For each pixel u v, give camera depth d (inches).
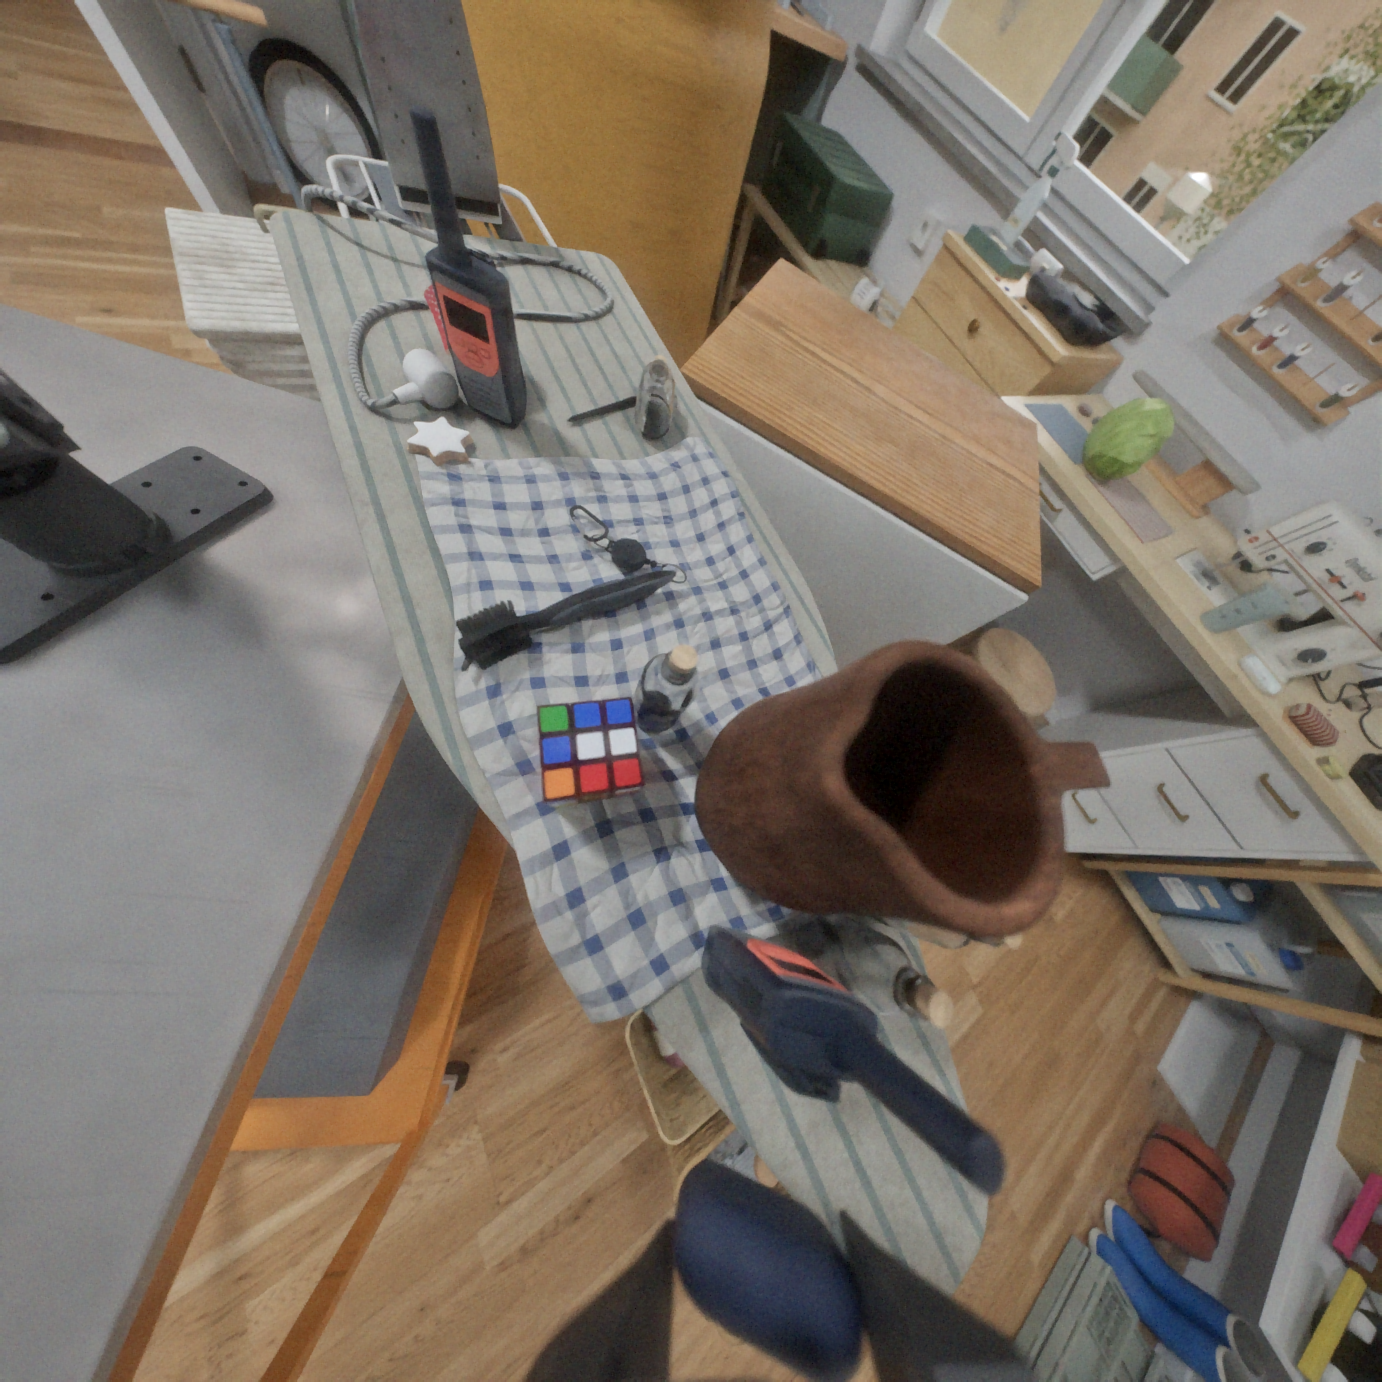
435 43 14.03
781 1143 8.73
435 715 9.92
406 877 25.77
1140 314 45.33
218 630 10.74
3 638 9.15
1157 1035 51.55
